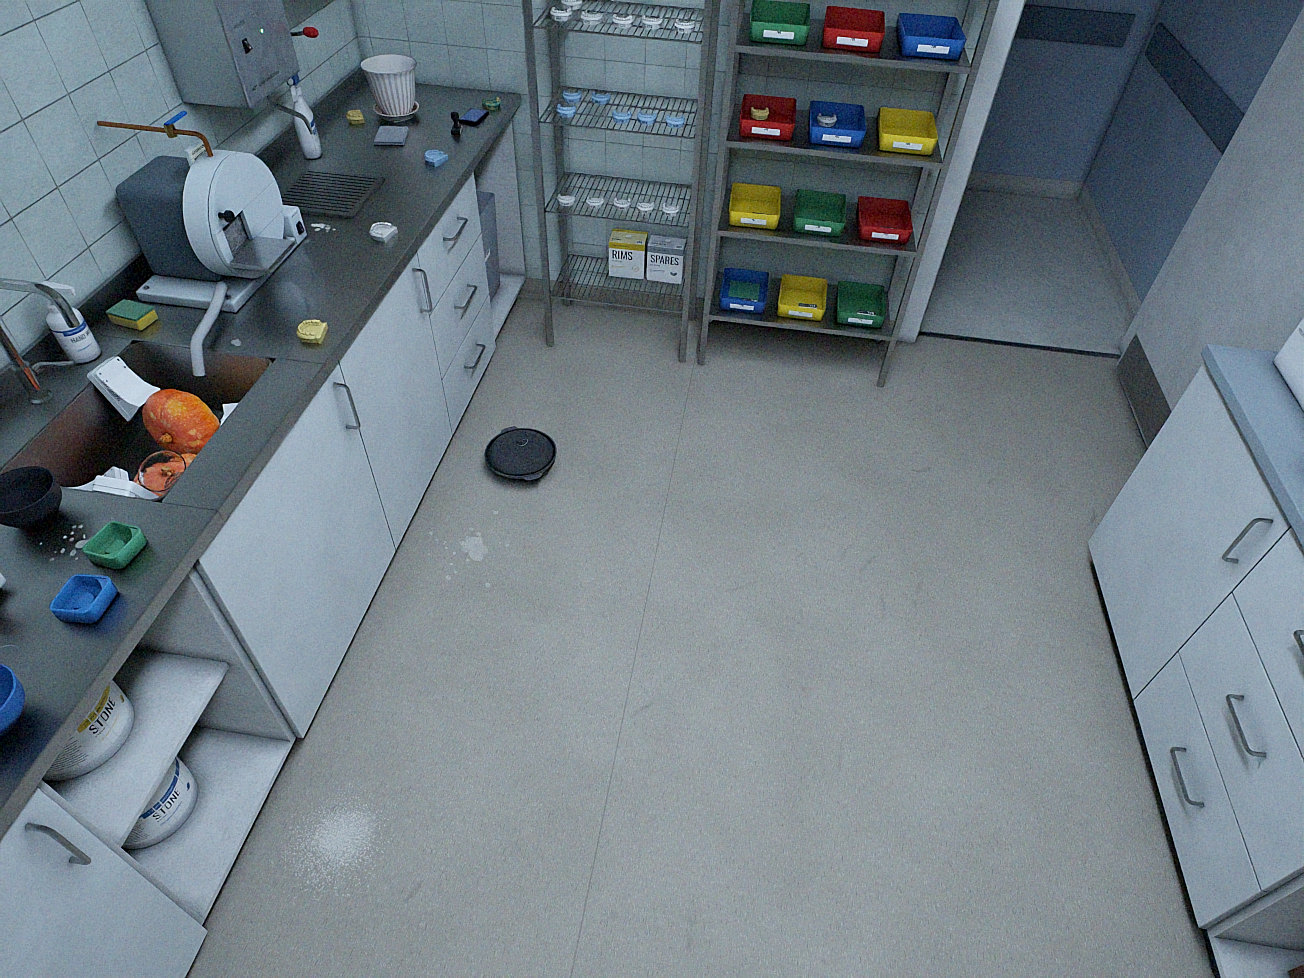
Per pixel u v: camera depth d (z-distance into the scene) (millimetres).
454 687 2347
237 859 1995
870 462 3080
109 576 1468
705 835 2083
